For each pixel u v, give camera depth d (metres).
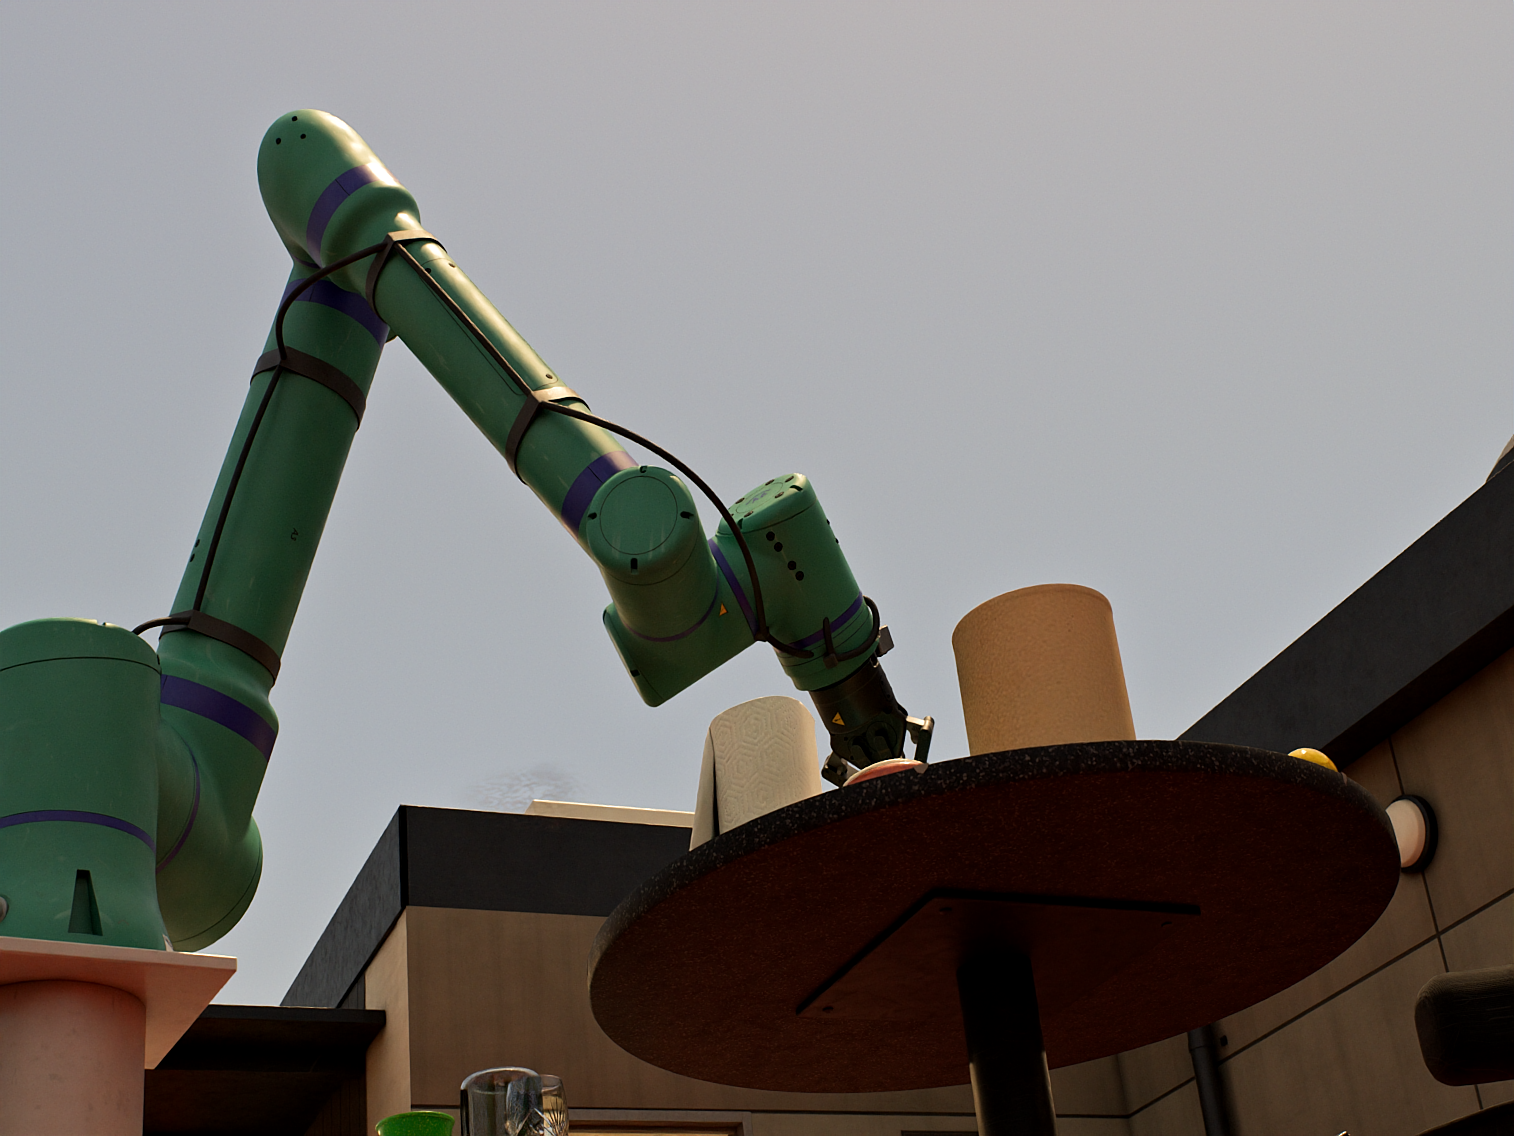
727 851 1.732
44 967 1.605
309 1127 7.000
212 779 1.919
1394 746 5.889
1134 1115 6.864
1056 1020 2.206
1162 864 1.853
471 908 6.207
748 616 1.916
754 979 1.981
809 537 1.919
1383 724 5.837
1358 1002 5.924
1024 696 1.850
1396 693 5.632
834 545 1.945
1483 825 5.544
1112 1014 2.212
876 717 1.994
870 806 1.673
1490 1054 2.162
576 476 1.836
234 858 1.950
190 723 1.922
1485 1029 2.167
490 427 1.897
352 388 2.114
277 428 2.062
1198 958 2.088
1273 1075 6.236
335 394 2.098
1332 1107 5.983
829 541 1.938
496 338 1.914
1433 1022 2.190
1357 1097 5.891
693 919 1.828
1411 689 5.660
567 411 1.843
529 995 6.157
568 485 1.839
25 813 1.681
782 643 1.936
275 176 2.034
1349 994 5.962
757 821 1.720
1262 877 1.912
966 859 1.786
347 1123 6.524
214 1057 6.211
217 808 1.915
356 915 6.624
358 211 1.987
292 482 2.049
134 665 1.783
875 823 1.695
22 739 1.710
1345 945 2.109
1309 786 1.746
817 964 1.966
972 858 1.786
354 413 2.124
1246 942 2.064
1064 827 1.751
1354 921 2.049
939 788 1.662
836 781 2.032
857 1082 2.311
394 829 6.286
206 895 1.926
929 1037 2.203
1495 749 5.530
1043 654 1.860
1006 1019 1.949
